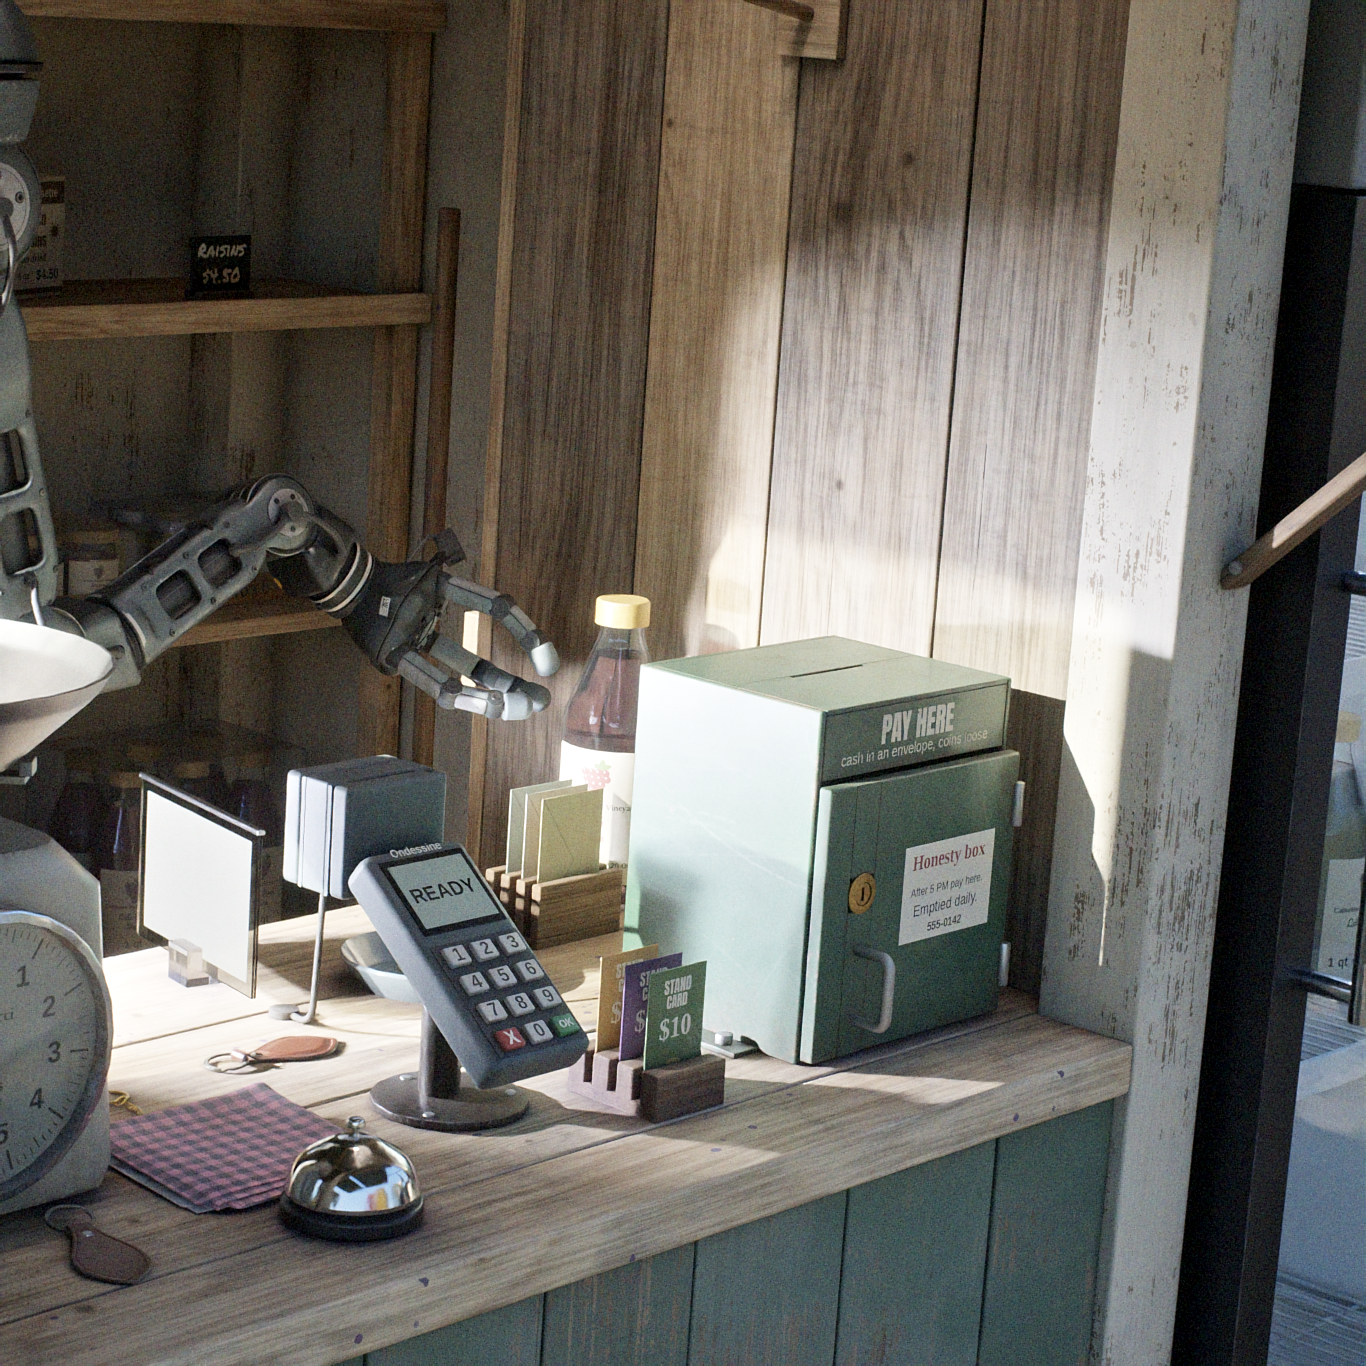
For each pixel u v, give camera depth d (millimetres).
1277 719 2394
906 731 2297
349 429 4076
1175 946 2389
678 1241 2039
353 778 2154
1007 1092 2269
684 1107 2164
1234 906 2438
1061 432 2406
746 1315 2126
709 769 2303
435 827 2188
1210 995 2476
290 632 4197
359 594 2623
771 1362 2155
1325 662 2388
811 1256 2164
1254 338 2313
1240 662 2380
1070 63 2364
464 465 3943
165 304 3654
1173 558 2307
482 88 3851
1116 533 2338
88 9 3504
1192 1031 2429
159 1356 1747
